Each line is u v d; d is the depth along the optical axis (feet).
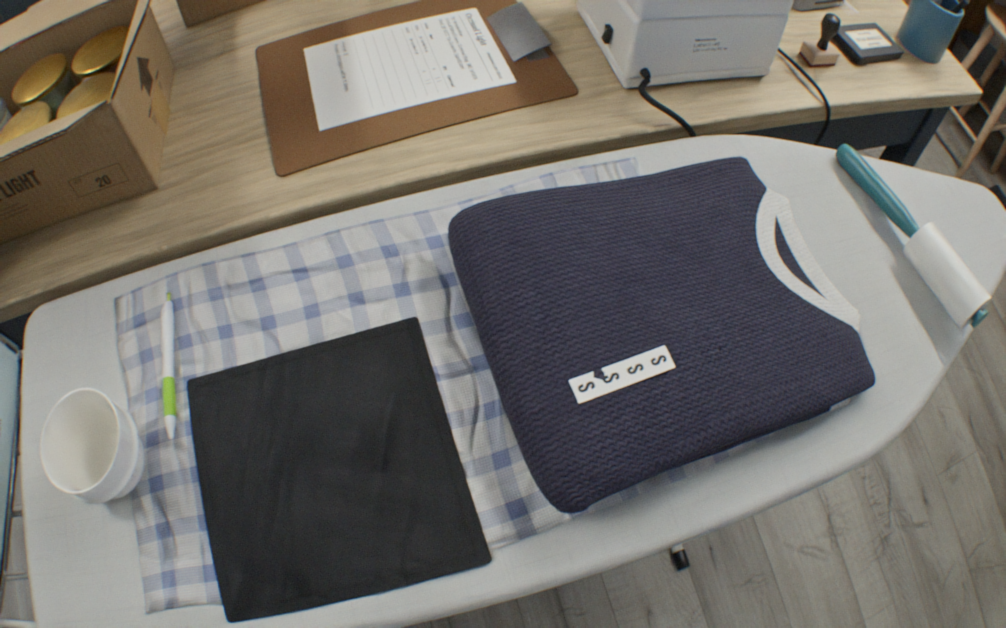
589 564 1.479
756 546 4.258
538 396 1.501
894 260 1.888
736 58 2.145
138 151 1.846
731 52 2.114
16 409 1.666
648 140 2.160
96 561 1.428
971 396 4.752
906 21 2.392
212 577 1.431
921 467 4.473
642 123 2.132
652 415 1.467
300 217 1.999
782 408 1.516
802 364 1.589
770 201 1.915
